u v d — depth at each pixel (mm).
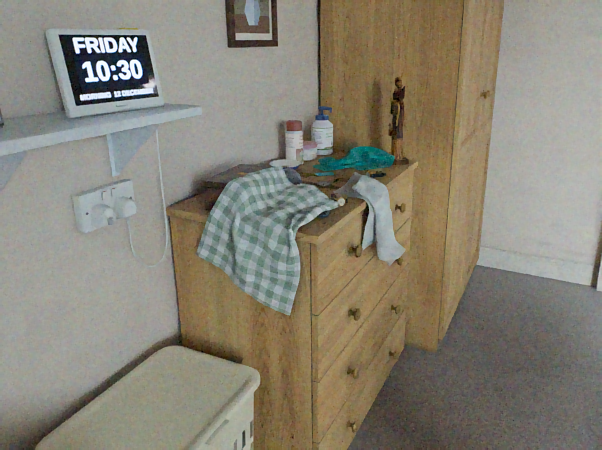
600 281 2631
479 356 2098
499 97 2650
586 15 2384
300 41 1853
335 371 1350
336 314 1302
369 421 1739
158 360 1256
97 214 1076
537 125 2608
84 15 1032
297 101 1891
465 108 1923
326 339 1261
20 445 1027
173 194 1342
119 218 1138
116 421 1057
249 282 1216
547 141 2609
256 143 1675
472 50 1898
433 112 1842
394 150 1753
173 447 992
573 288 2673
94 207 1078
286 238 1146
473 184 2309
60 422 1108
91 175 1098
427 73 1812
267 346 1288
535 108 2590
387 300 1721
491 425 1725
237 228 1188
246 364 1339
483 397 1859
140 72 1022
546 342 2198
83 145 1070
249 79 1591
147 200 1259
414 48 1807
